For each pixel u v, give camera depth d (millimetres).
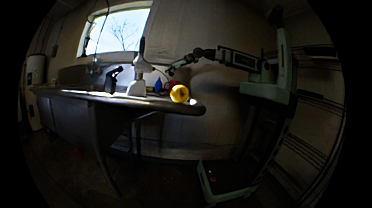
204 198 590
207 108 1004
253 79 538
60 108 286
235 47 863
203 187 670
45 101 245
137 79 410
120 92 493
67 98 249
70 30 522
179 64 590
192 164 1171
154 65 816
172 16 737
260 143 1148
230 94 988
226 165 875
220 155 1183
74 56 680
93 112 337
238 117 1065
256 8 671
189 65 887
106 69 770
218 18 764
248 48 869
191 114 311
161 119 994
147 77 836
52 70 615
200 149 1124
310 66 375
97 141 370
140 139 1032
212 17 760
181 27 781
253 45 860
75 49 655
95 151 369
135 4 668
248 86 553
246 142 847
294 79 368
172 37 804
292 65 342
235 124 1084
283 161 680
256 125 809
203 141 1098
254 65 502
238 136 1134
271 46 864
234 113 1047
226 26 794
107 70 774
